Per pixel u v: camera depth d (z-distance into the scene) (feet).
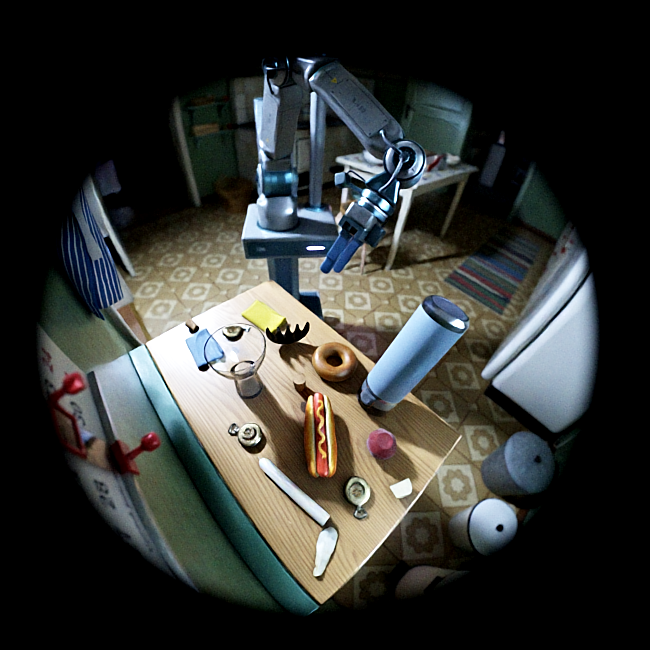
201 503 1.211
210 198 9.731
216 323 2.114
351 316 5.896
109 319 1.884
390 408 1.556
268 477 1.383
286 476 1.361
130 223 8.665
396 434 1.574
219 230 8.284
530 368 3.626
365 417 1.641
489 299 6.550
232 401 1.671
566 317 2.880
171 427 1.529
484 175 13.472
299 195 10.355
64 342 0.795
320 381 1.799
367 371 1.872
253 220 3.011
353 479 1.359
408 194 5.457
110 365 1.237
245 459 1.439
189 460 1.410
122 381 1.285
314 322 2.170
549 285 3.766
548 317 3.082
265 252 2.895
